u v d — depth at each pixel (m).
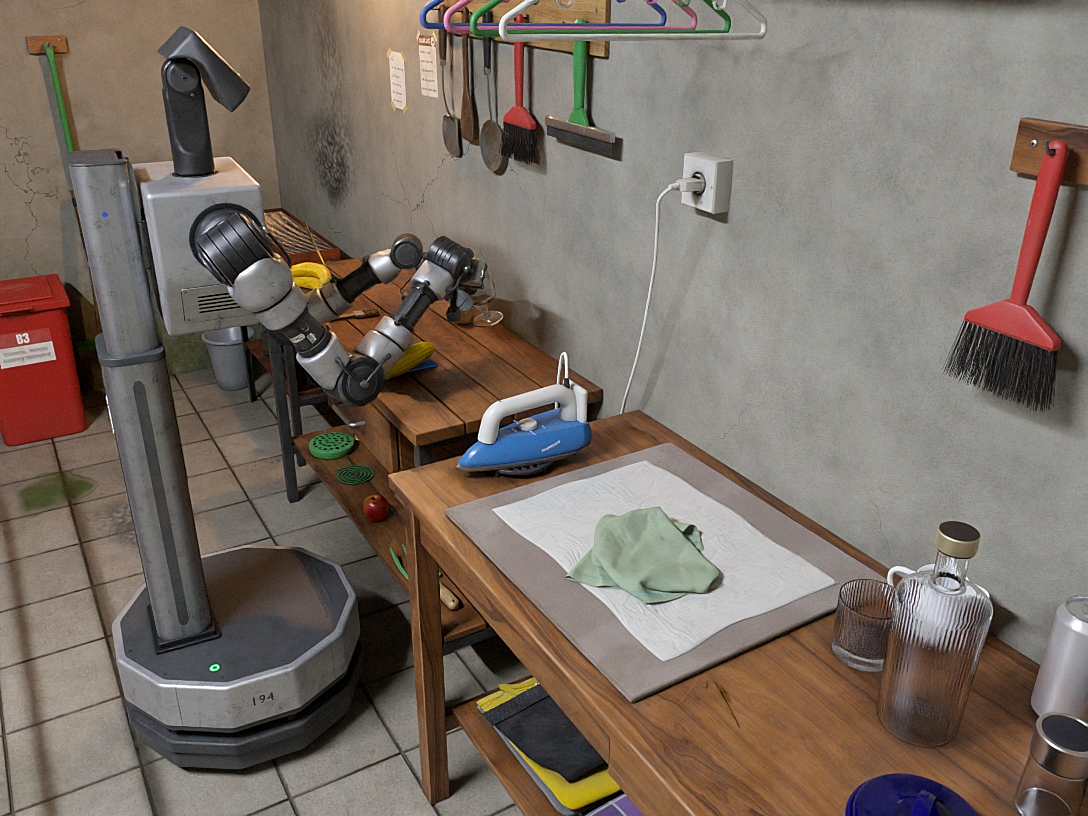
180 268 1.663
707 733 1.129
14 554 2.784
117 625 2.085
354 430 2.192
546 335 2.220
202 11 3.532
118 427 1.800
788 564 1.428
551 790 1.682
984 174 1.170
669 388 1.841
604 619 1.307
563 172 2.004
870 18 1.264
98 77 3.439
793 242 1.473
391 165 2.817
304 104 3.398
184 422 3.575
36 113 3.383
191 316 1.728
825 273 1.430
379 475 2.781
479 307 2.503
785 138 1.441
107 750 2.103
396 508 2.616
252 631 2.068
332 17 2.974
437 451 2.053
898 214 1.293
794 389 1.541
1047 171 1.047
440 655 1.829
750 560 1.437
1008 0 1.097
